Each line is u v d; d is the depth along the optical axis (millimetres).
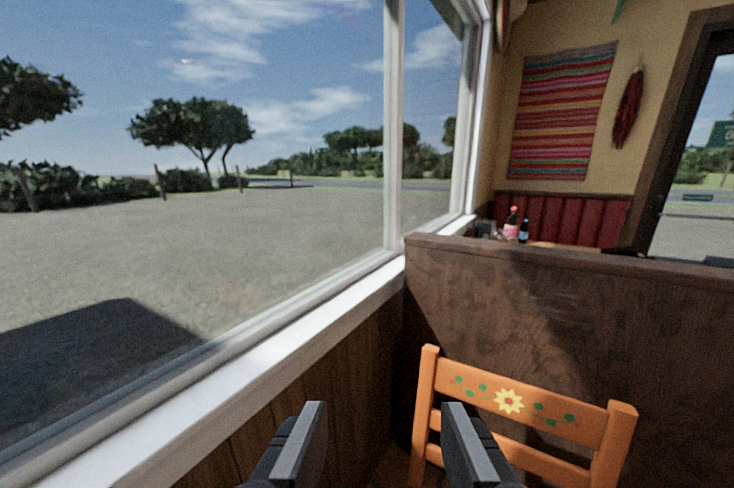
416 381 1103
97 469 346
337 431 861
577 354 765
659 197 2093
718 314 595
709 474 694
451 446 87
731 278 574
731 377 616
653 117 1940
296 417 97
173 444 384
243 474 557
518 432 937
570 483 551
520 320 816
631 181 2099
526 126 2316
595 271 683
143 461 356
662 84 1872
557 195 2277
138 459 357
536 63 2154
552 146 2272
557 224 2327
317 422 89
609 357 727
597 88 2031
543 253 741
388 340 1092
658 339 662
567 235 2296
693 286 600
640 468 773
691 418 677
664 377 679
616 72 1964
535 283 764
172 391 456
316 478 88
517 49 2202
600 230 2191
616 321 694
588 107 2086
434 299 944
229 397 453
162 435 389
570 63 2063
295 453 75
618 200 2100
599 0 1900
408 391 1143
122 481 338
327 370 755
